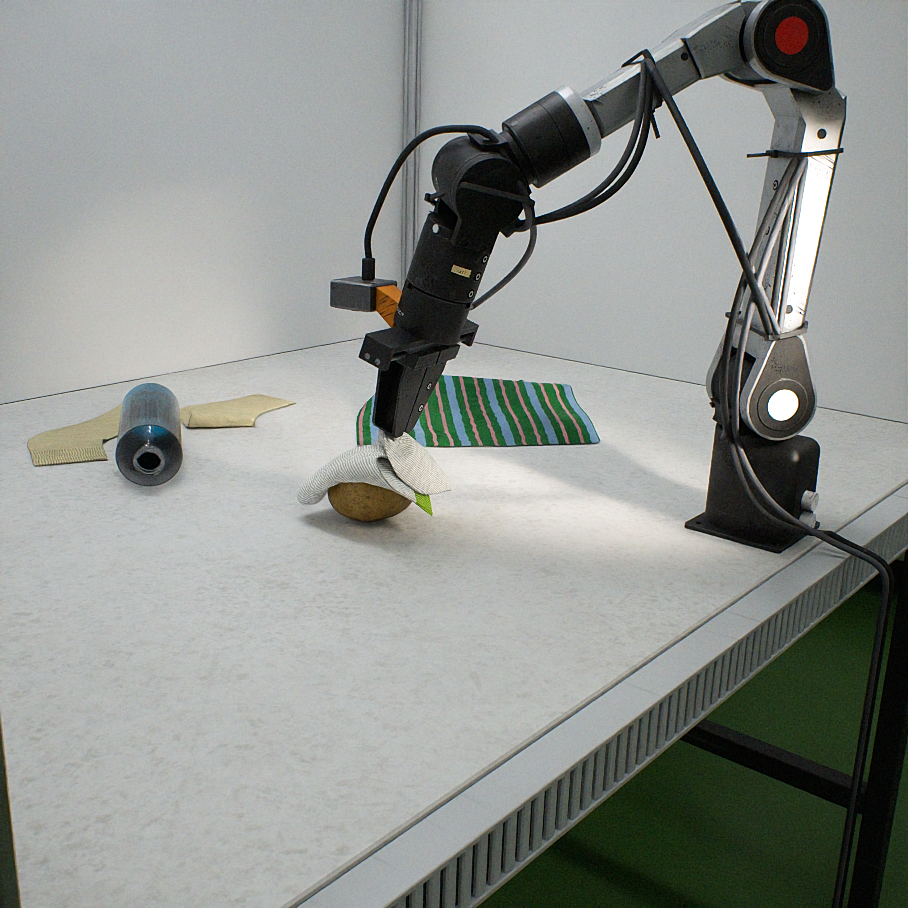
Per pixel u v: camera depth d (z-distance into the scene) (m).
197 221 1.456
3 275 1.263
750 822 1.714
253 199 1.521
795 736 1.962
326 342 1.690
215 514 0.959
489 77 1.617
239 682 0.677
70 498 0.988
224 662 0.701
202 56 1.408
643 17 1.440
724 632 0.770
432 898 0.524
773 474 0.912
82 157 1.308
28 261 1.283
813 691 2.121
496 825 0.554
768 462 0.913
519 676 0.694
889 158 1.279
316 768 0.590
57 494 0.997
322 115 1.586
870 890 1.449
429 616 0.775
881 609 0.899
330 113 1.597
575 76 1.524
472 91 1.643
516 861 0.586
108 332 1.387
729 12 0.810
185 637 0.733
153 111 1.370
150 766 0.587
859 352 1.350
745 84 0.887
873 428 1.304
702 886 1.566
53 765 0.585
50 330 1.324
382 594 0.808
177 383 1.420
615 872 1.590
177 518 0.947
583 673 0.701
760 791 1.795
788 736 1.961
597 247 1.560
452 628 0.757
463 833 0.544
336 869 0.511
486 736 0.625
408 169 1.730
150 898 0.489
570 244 1.588
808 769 1.478
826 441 1.244
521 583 0.835
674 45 0.820
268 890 0.496
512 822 0.569
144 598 0.790
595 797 0.641
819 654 2.272
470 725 0.636
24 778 0.573
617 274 1.548
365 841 0.531
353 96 1.625
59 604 0.776
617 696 0.680
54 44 1.252
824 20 0.806
